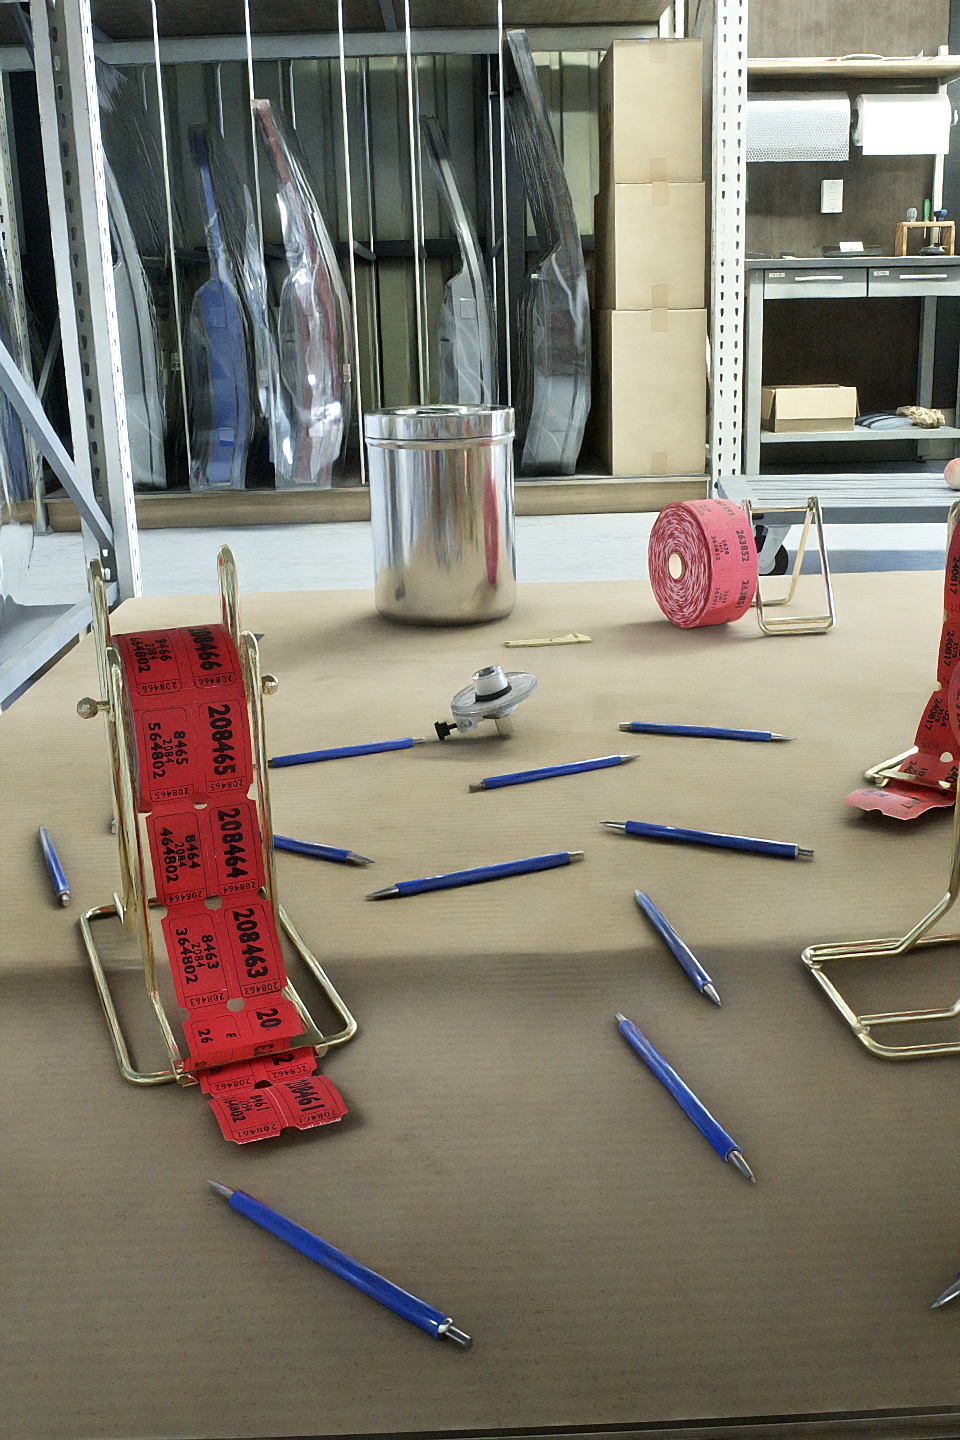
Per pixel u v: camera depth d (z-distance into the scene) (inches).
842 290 194.67
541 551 152.23
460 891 31.35
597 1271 18.83
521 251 214.62
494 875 31.95
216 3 181.55
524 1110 22.74
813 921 29.31
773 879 31.47
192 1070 23.30
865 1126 22.00
